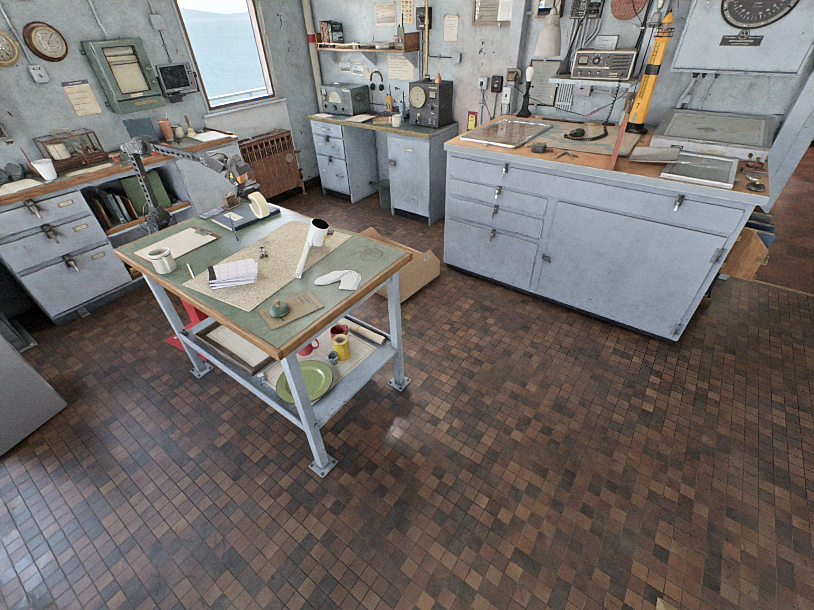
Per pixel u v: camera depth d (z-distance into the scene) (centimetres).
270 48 362.3
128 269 296.4
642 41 245.1
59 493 172.8
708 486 166.6
